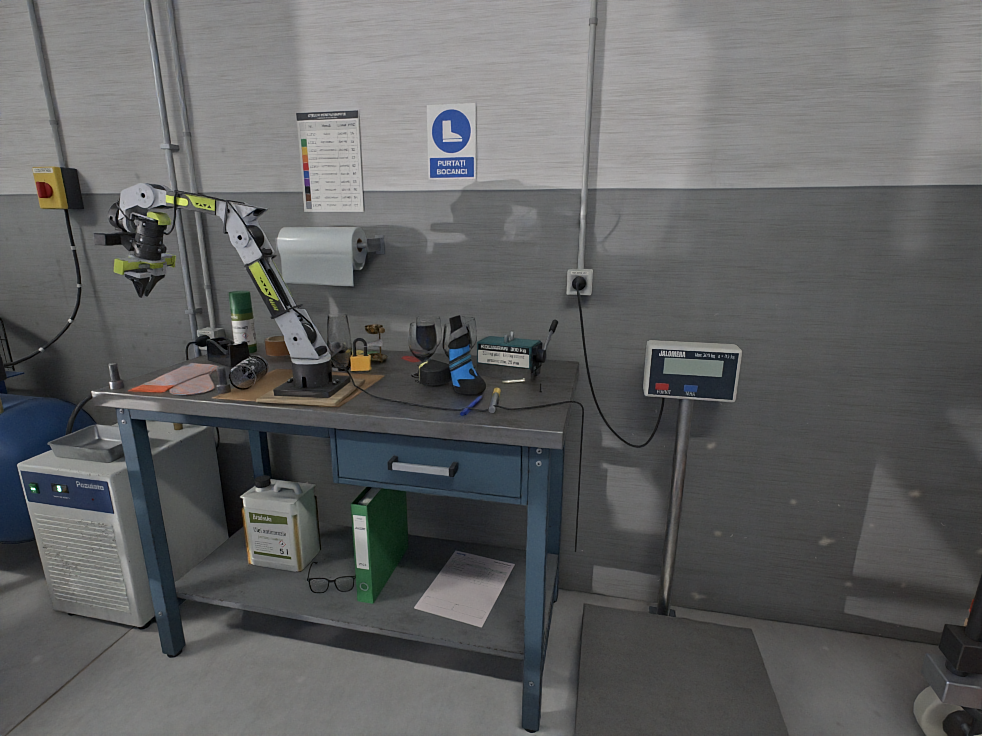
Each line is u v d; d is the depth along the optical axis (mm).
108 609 1671
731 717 1300
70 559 1655
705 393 1437
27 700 1448
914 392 1477
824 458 1577
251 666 1562
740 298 1513
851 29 1300
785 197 1424
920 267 1397
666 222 1505
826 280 1454
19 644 1639
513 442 1125
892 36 1286
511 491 1190
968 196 1335
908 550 1592
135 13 1689
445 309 1717
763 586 1723
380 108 1597
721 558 1730
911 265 1400
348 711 1419
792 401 1555
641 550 1785
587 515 1796
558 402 1262
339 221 1719
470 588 1599
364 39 1556
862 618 1678
